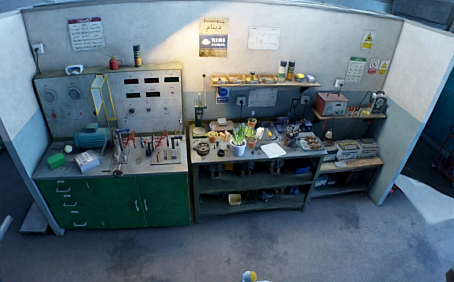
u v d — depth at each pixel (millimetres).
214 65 2369
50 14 1841
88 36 2011
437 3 3455
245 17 2147
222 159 2251
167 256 2370
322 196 3109
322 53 2444
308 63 2490
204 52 2276
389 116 2715
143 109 2336
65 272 2103
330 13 2211
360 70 2606
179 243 2502
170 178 2184
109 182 2112
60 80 2032
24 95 1891
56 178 1979
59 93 2097
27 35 1894
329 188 3060
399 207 2952
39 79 1985
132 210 2353
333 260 2377
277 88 2599
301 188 3217
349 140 2874
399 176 3448
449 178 3261
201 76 2413
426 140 4266
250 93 2588
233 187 2503
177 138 2250
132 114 2347
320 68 2540
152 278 2169
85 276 2102
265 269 2305
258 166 2775
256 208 2726
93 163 2070
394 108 2625
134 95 2241
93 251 2327
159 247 2446
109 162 2167
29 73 1959
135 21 2022
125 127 2414
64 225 2363
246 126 2710
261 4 2097
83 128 2249
